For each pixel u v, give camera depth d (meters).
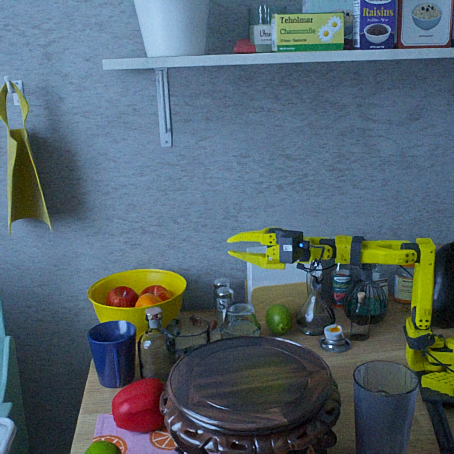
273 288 1.242
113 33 1.148
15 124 1.177
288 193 1.292
